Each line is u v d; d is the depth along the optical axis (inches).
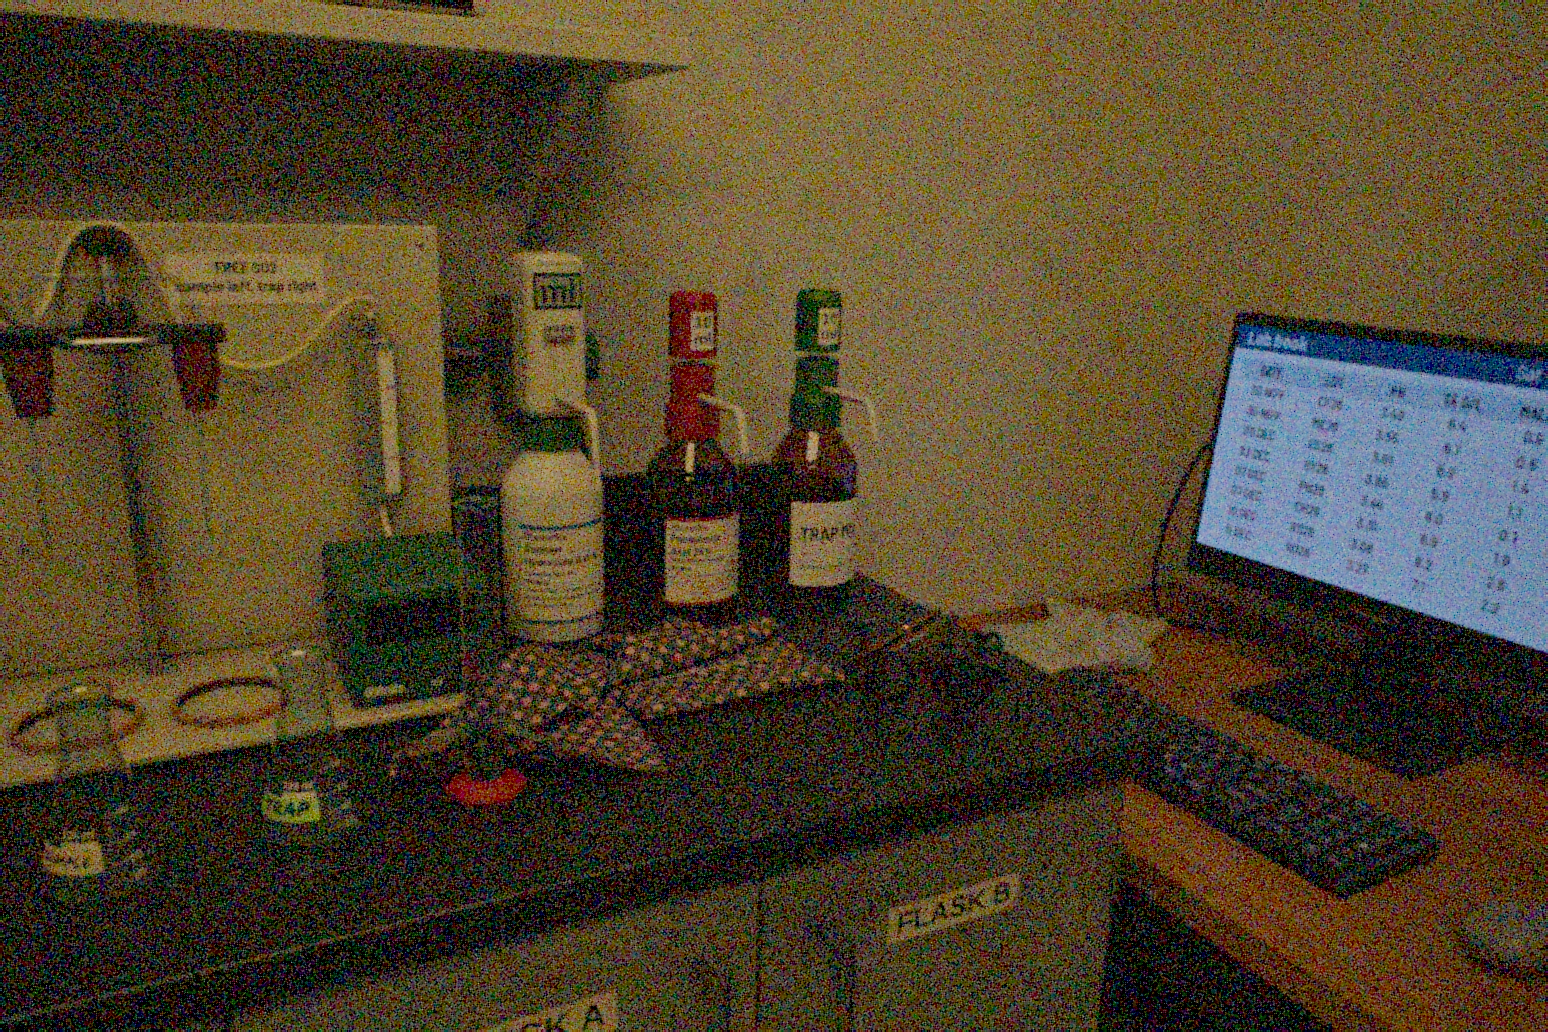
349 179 43.64
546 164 42.44
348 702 34.94
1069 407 62.57
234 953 24.11
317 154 42.94
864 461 57.39
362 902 25.95
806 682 37.70
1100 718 36.32
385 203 44.42
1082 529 65.22
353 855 27.77
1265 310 62.13
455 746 30.73
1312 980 33.95
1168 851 40.06
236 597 38.41
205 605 38.03
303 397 37.83
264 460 37.76
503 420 48.60
